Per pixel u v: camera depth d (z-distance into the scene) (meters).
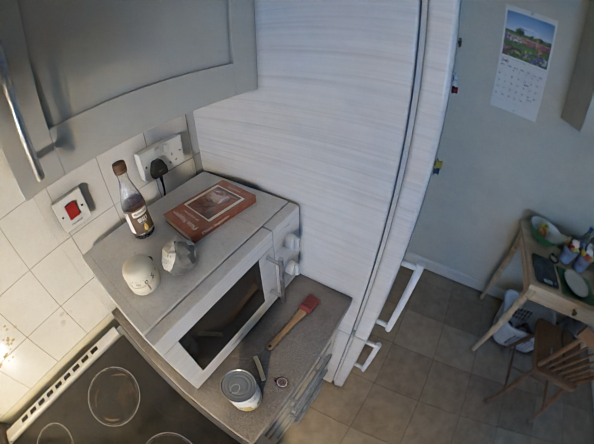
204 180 0.762
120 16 0.237
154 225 0.604
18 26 0.128
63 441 0.345
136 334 0.641
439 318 1.618
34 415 0.362
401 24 0.318
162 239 0.565
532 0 0.625
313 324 0.695
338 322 0.700
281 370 0.591
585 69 0.572
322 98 0.478
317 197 0.628
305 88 0.484
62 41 0.188
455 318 1.600
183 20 0.324
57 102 0.221
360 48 0.380
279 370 0.591
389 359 1.428
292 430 1.119
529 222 1.281
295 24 0.409
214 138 0.713
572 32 0.580
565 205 1.057
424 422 1.078
